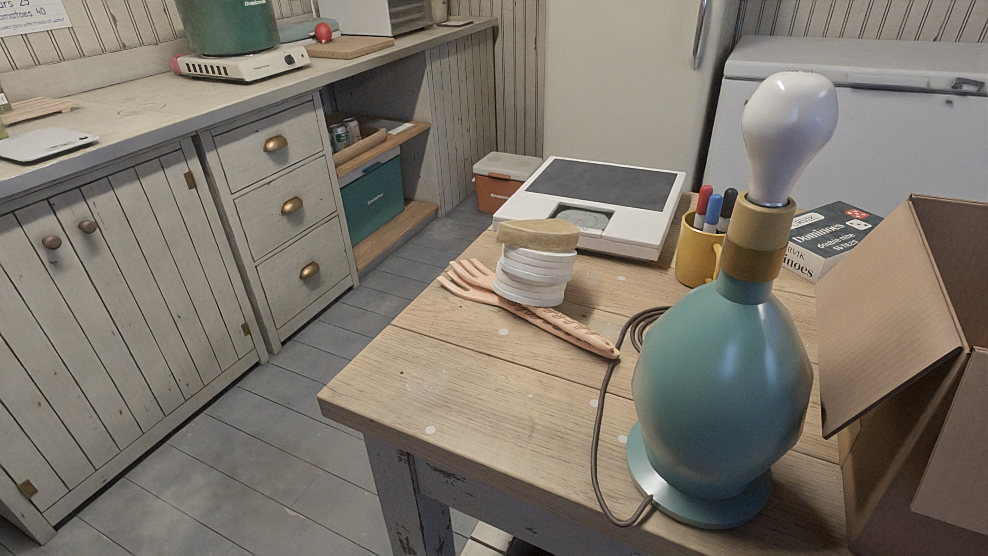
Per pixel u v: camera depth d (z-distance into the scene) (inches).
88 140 49.03
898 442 15.69
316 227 79.29
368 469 60.23
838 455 20.98
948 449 13.37
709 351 15.68
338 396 24.72
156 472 61.02
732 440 15.88
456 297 31.01
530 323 28.71
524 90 120.38
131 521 55.95
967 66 68.26
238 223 66.70
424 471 26.04
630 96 83.98
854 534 17.50
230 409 68.78
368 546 52.67
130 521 55.95
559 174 40.84
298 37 83.99
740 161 82.76
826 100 12.21
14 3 60.78
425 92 98.21
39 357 49.98
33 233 47.39
